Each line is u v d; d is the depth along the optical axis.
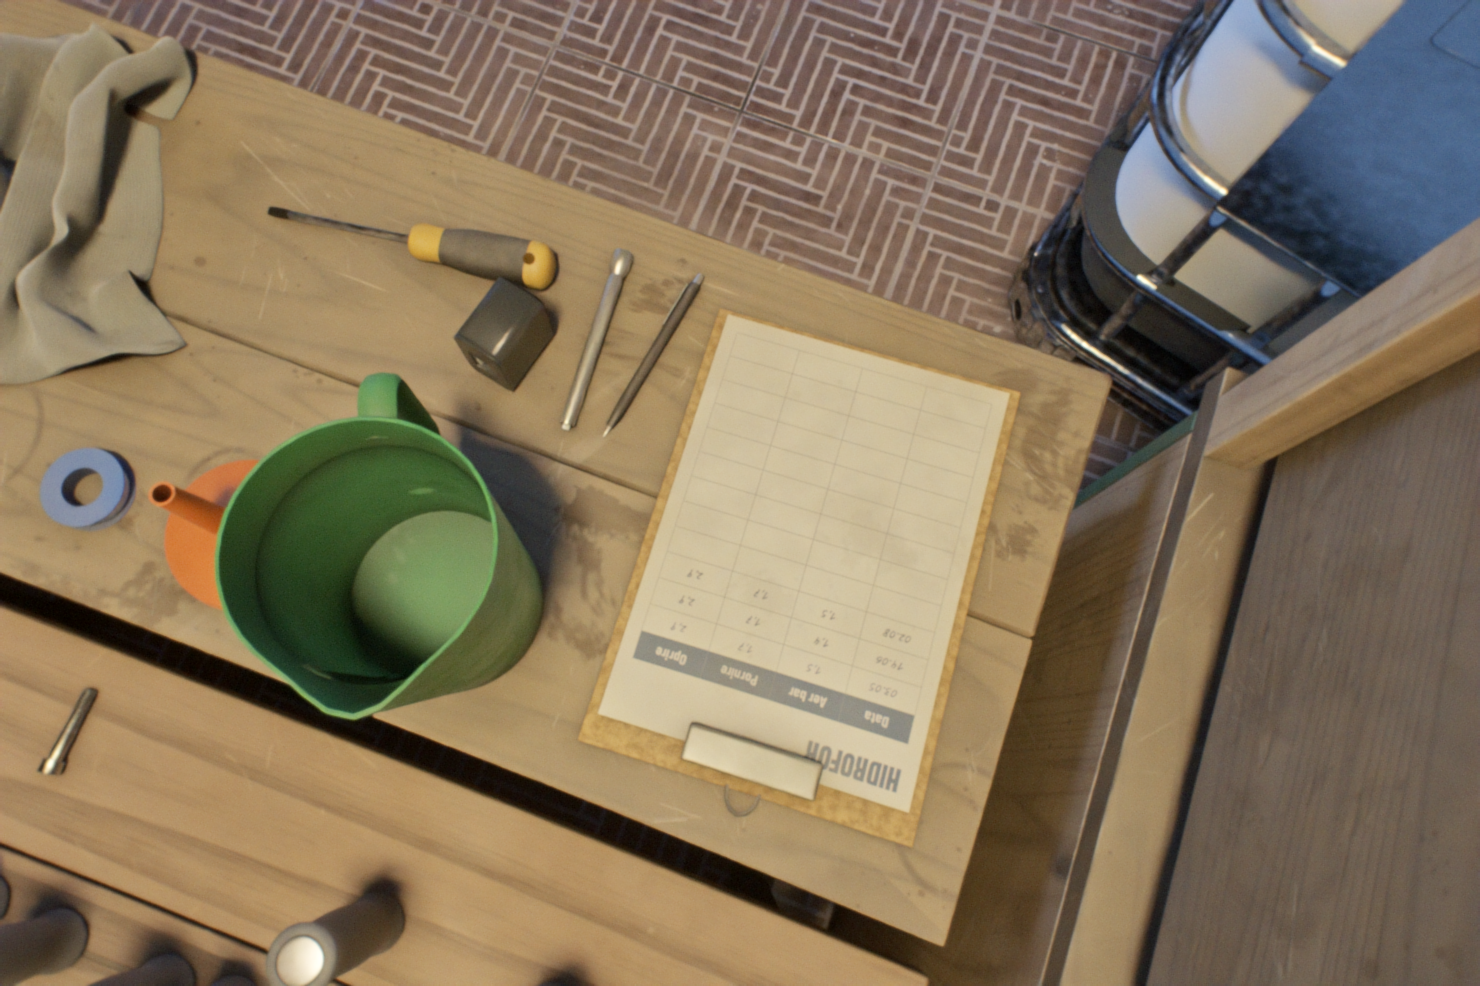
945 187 1.727
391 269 0.750
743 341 0.735
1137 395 1.638
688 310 0.746
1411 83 0.884
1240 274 1.246
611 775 0.663
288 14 1.792
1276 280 1.217
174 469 0.711
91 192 0.728
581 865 0.697
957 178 1.731
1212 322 1.308
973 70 1.783
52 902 0.688
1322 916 0.434
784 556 0.696
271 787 0.707
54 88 0.759
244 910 0.688
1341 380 0.532
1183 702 0.631
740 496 0.706
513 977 0.679
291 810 0.704
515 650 0.638
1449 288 0.457
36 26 0.795
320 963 0.559
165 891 0.690
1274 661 0.547
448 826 0.702
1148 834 0.611
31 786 0.706
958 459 0.715
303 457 0.524
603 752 0.667
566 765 0.664
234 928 0.685
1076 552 0.868
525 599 0.602
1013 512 0.711
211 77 0.787
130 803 0.704
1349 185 1.002
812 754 0.664
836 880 0.649
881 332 0.743
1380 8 0.891
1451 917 0.368
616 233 0.760
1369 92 0.913
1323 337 0.560
